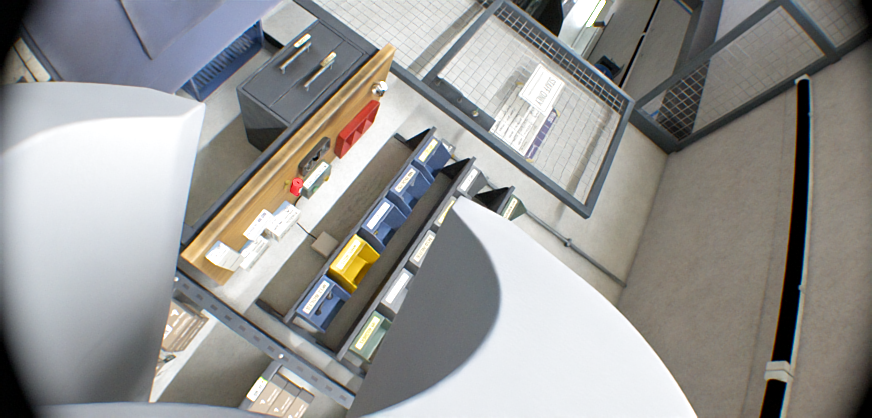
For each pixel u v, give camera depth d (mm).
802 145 1488
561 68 2528
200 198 1596
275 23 1969
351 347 1351
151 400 1313
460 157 2066
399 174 1626
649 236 2223
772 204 1534
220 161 1669
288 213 1525
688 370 1415
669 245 2008
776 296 1268
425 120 2069
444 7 2373
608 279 2121
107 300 54
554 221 2127
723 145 2104
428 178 1728
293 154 1279
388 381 72
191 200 1581
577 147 2352
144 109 52
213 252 1139
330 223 1740
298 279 1624
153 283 67
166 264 75
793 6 1545
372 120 1845
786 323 1120
